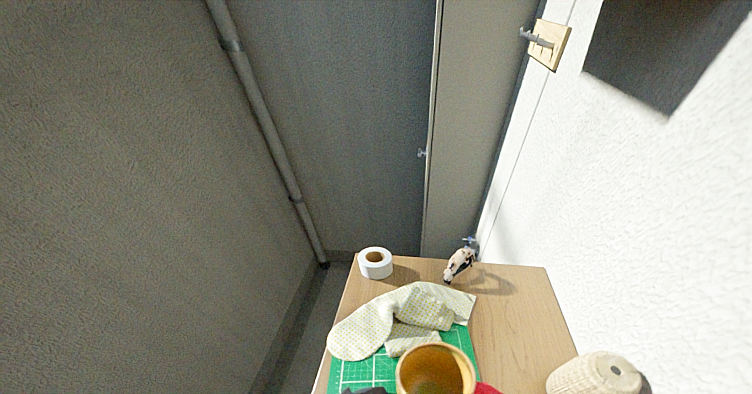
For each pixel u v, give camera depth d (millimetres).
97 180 514
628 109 253
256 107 908
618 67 271
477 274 378
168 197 660
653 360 209
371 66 853
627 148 251
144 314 621
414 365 229
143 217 604
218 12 717
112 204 542
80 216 493
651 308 214
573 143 345
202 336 794
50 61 441
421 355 214
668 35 215
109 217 538
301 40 808
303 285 1466
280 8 753
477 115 656
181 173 690
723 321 163
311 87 910
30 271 434
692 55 194
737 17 167
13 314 419
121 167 553
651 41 232
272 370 1202
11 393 422
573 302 321
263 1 743
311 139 1060
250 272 1000
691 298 183
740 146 160
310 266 1543
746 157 157
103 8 506
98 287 528
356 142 1060
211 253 807
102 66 510
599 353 214
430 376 253
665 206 207
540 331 319
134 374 607
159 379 668
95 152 508
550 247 387
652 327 212
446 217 932
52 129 448
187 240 721
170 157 658
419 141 1044
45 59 435
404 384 237
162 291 661
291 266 1316
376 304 328
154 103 611
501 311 336
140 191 594
